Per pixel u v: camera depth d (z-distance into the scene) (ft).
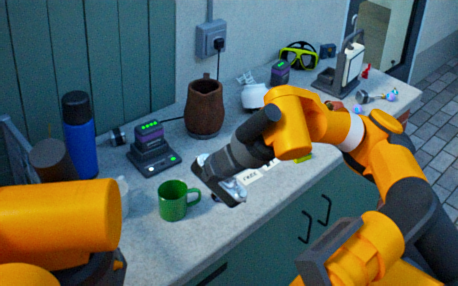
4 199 1.270
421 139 9.798
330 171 5.184
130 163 4.474
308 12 6.981
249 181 4.452
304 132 2.612
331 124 2.886
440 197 8.297
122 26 4.600
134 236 3.720
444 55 12.934
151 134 4.412
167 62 5.199
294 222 4.919
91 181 1.372
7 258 1.248
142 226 3.824
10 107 3.958
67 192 1.313
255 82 5.992
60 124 4.405
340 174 5.437
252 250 4.416
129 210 3.956
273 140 2.610
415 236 2.216
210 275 3.971
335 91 5.962
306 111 2.937
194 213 4.031
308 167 4.747
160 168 4.397
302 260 1.605
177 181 4.020
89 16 4.269
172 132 4.975
